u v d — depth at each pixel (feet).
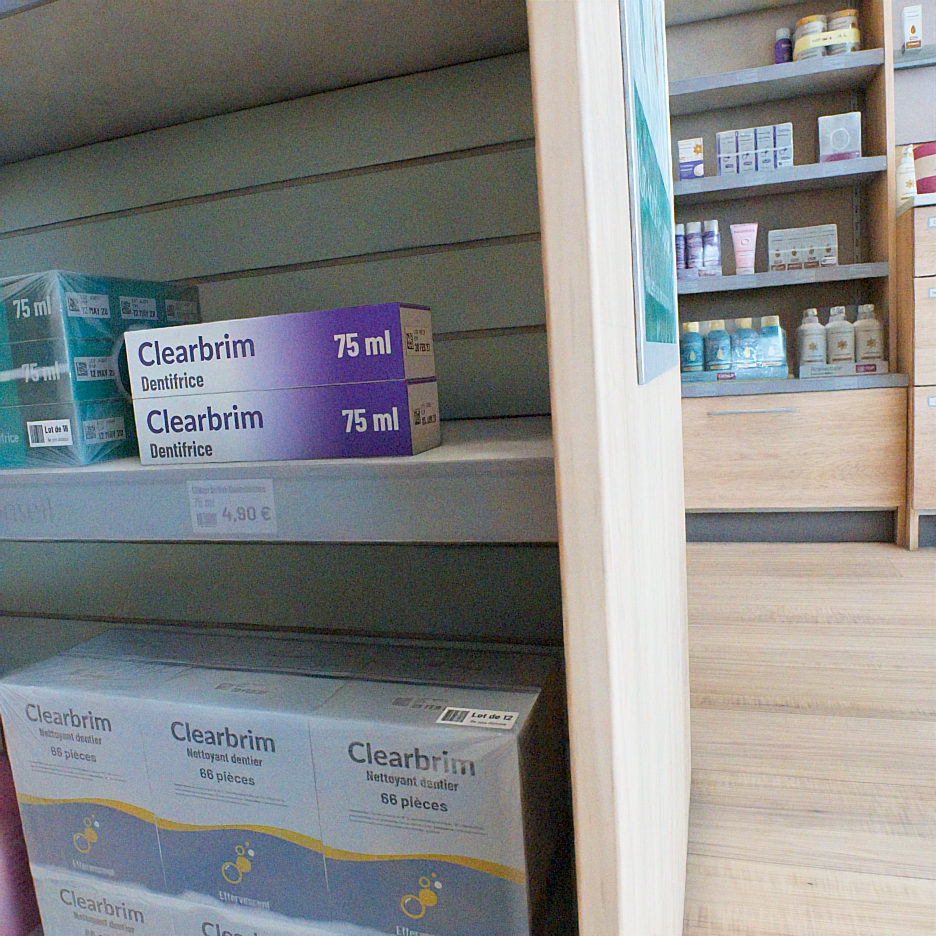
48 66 1.716
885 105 6.408
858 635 4.665
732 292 7.853
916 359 6.108
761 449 6.750
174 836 1.337
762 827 2.876
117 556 2.501
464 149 1.936
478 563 2.100
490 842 1.129
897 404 6.349
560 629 2.055
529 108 1.867
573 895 1.859
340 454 1.341
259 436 1.388
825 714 3.713
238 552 2.345
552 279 0.848
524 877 1.120
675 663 2.188
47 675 1.451
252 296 2.190
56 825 1.434
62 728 1.385
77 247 2.359
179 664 1.465
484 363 2.006
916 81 7.052
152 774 1.329
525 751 1.136
